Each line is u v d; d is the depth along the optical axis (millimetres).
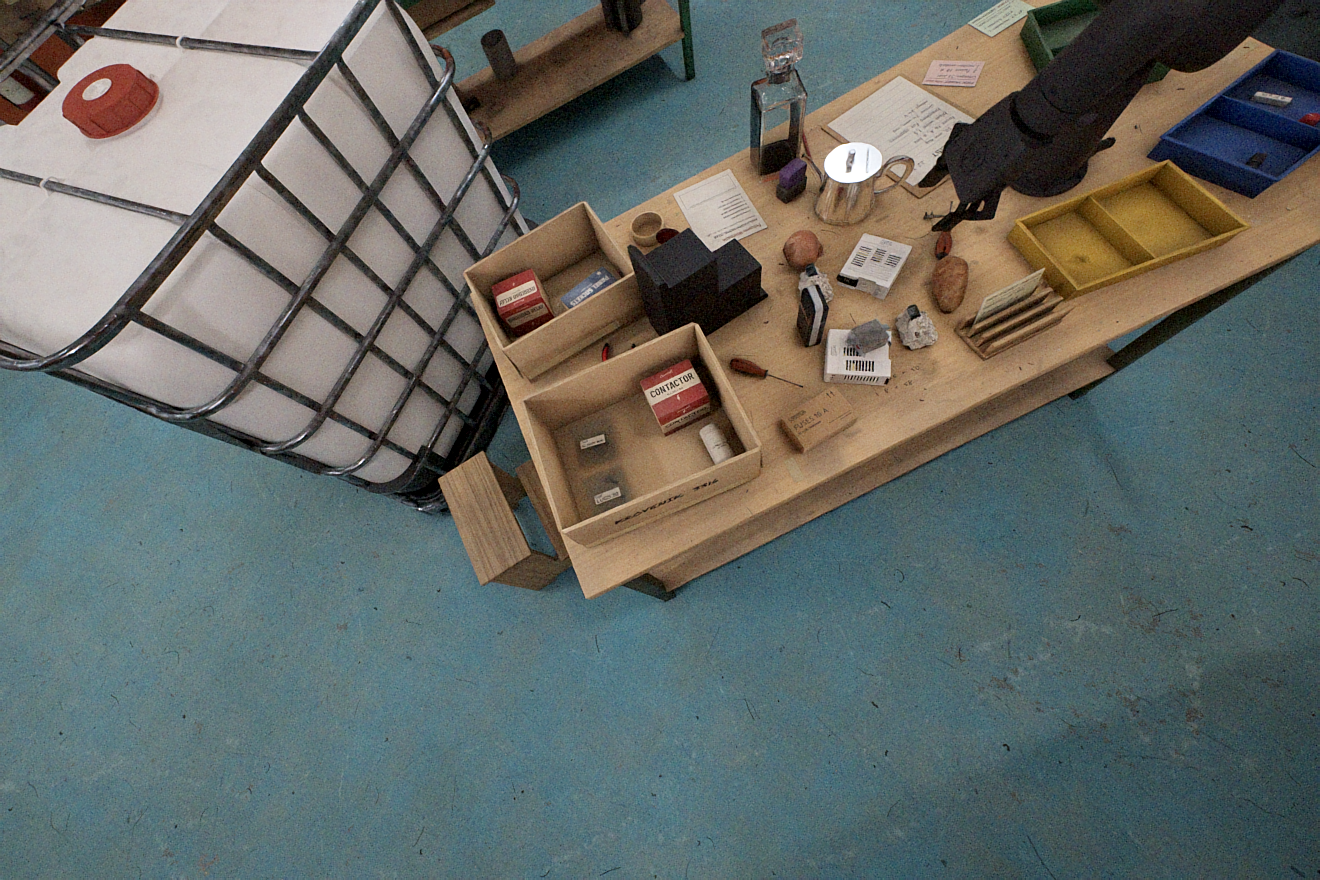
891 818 1310
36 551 2317
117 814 1780
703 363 932
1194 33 685
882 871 1278
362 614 1857
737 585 1605
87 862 1741
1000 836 1258
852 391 895
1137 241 848
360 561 1944
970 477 1572
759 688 1482
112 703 1945
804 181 1065
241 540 2105
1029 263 912
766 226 1073
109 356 968
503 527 1405
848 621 1496
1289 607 1311
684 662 1554
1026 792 1277
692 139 2411
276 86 1123
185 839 1696
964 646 1411
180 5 1351
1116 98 806
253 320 1100
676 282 812
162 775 1796
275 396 1191
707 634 1570
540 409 909
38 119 1285
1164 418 1522
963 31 1153
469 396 1842
